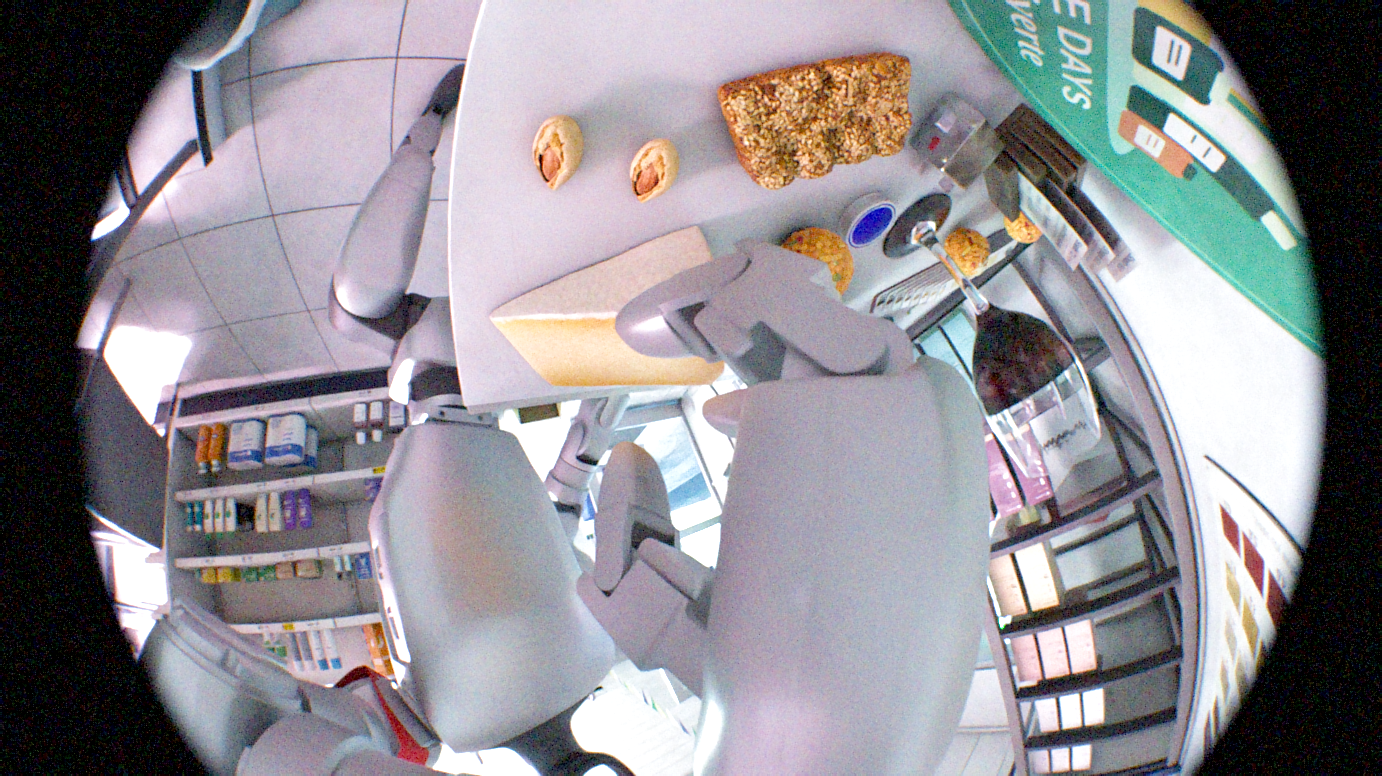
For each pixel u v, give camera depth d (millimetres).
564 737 198
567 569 285
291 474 794
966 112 112
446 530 208
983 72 101
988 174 181
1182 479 169
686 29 75
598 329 168
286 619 545
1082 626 292
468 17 339
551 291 159
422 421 271
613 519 93
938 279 330
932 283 334
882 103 106
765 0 69
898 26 80
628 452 115
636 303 106
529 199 116
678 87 96
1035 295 763
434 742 110
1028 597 429
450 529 211
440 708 127
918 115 131
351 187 504
